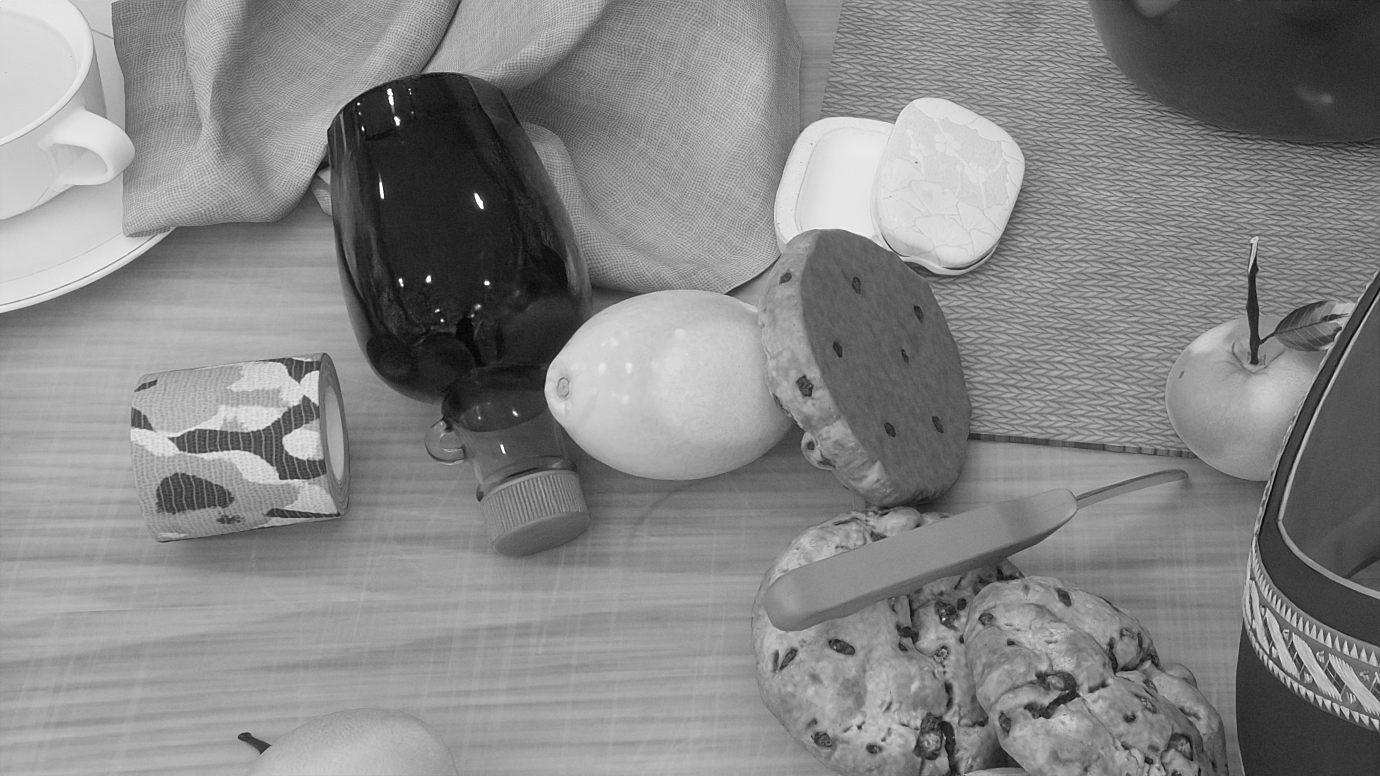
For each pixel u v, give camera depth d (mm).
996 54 874
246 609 708
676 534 734
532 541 714
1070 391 776
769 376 694
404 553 724
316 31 841
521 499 704
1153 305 802
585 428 701
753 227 809
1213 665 718
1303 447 628
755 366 714
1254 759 644
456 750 683
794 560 679
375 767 623
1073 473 760
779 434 728
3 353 761
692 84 809
